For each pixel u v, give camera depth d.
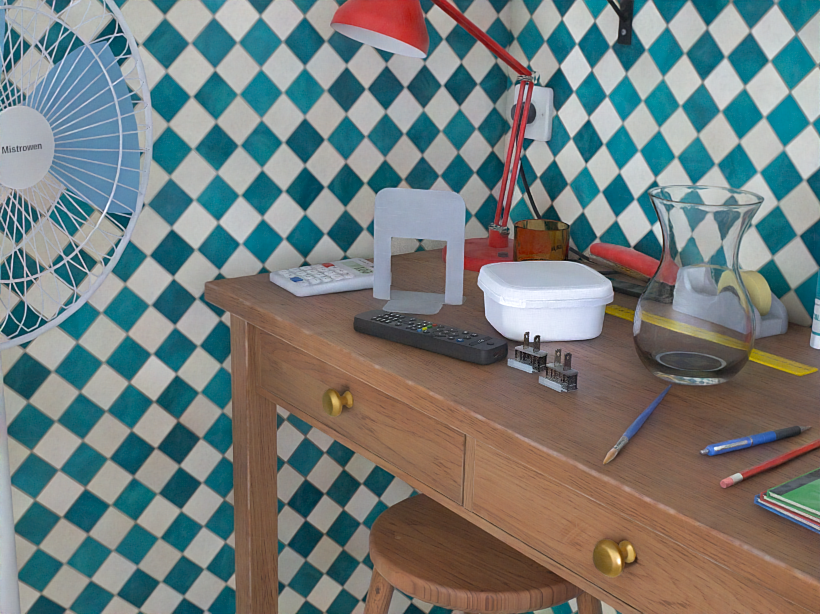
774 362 1.341
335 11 1.702
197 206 1.646
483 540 1.541
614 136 1.738
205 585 1.801
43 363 1.568
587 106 1.775
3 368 1.538
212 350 1.713
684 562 1.019
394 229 1.545
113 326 1.614
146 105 1.278
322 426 1.508
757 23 1.507
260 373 1.629
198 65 1.598
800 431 1.131
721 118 1.574
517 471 1.191
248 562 1.713
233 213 1.681
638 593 1.072
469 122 1.890
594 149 1.776
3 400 1.246
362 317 1.422
